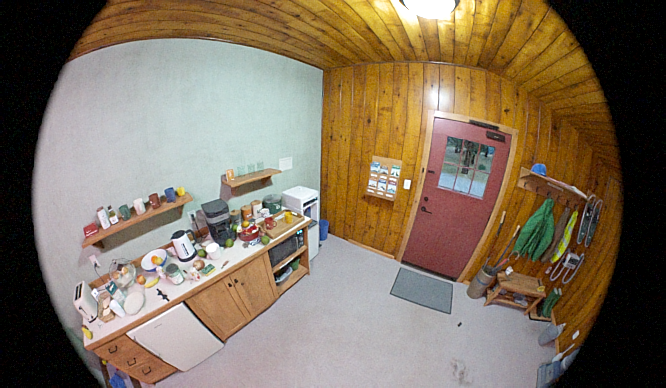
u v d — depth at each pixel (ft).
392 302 5.552
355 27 3.013
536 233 3.074
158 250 3.073
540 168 2.618
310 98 6.683
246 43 3.538
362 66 5.709
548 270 2.833
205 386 1.985
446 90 4.342
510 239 4.200
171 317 2.109
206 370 2.501
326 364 3.467
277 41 3.749
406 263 7.458
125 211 2.066
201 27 2.028
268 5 1.956
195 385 1.863
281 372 3.104
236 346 3.609
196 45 2.492
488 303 4.447
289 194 6.365
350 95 6.503
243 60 3.812
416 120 5.393
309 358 3.632
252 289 4.263
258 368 3.092
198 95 3.233
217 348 3.169
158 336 1.721
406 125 5.678
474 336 3.376
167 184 3.242
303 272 6.585
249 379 2.688
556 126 1.928
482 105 3.758
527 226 3.326
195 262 3.120
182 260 3.216
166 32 1.533
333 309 5.380
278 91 5.304
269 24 2.740
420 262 7.002
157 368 1.400
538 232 3.250
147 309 1.738
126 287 1.862
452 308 4.801
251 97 4.571
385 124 6.133
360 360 3.562
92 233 1.276
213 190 4.465
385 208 7.319
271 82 4.934
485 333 3.283
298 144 6.948
